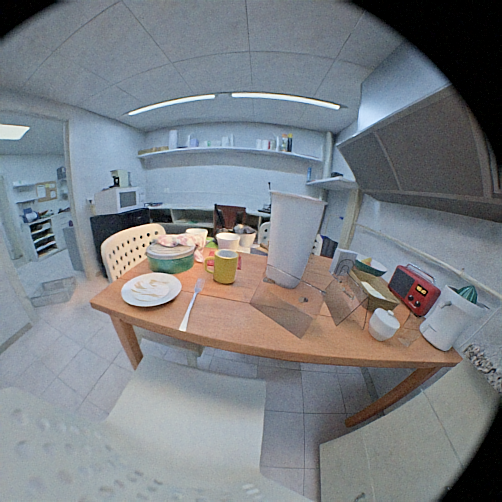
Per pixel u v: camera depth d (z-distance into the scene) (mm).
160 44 436
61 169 2628
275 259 535
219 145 1836
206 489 205
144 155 2127
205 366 1077
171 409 456
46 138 1594
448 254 331
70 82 564
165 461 293
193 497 167
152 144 2210
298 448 557
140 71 673
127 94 962
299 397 828
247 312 449
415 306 375
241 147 1767
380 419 268
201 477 253
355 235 1282
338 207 1625
